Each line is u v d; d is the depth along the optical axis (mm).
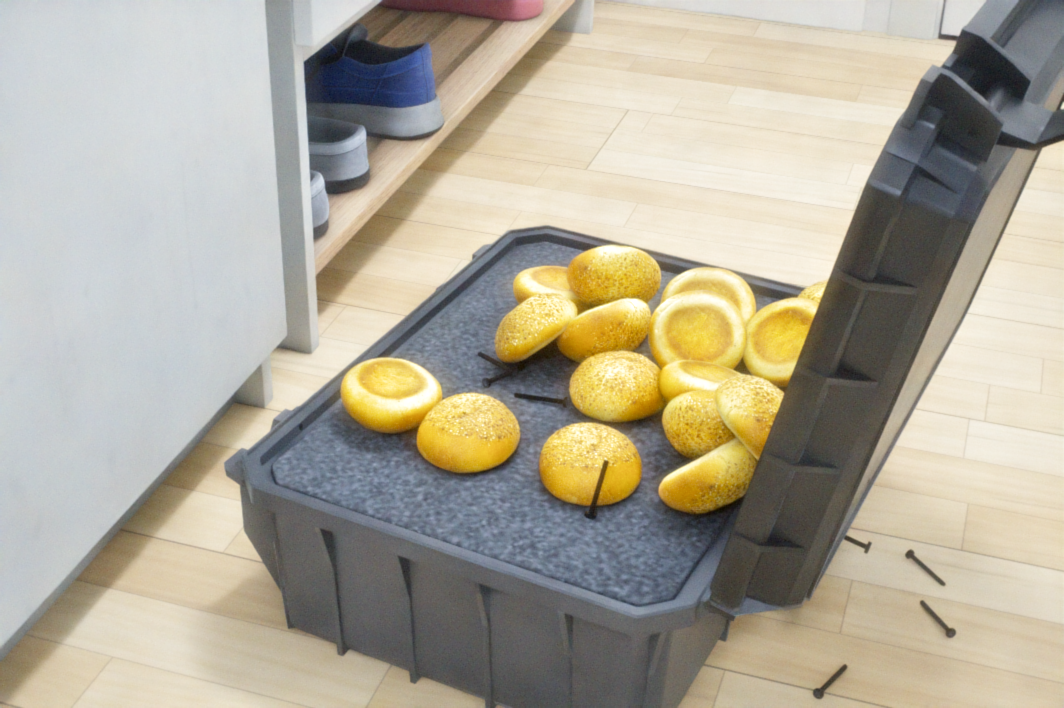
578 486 1071
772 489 881
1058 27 955
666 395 1150
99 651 1156
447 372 1230
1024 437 1424
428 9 2113
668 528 1064
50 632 1173
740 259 1713
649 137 1995
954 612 1214
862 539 1290
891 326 816
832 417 856
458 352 1256
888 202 769
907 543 1287
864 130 2029
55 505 1083
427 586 1074
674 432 1096
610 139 1987
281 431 1147
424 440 1115
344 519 1056
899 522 1311
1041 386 1500
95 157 1052
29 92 967
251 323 1333
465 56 2010
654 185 1872
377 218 1781
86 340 1083
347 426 1162
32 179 987
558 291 1262
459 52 1989
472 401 1128
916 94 766
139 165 1109
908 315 809
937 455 1397
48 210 1010
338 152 1601
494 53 1988
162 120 1129
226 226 1256
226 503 1315
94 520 1138
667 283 1362
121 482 1166
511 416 1131
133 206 1111
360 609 1122
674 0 2417
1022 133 792
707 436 1083
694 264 1384
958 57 838
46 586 1090
